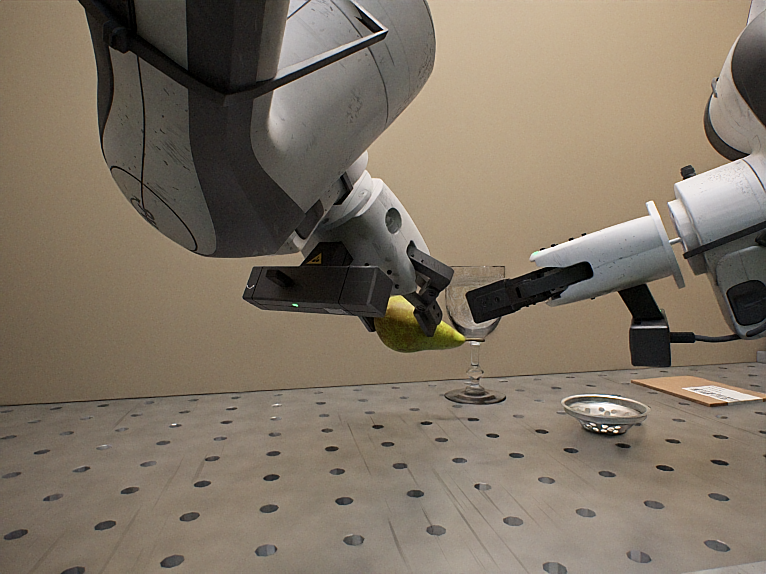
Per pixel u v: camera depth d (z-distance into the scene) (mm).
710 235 363
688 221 381
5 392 603
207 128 165
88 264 614
